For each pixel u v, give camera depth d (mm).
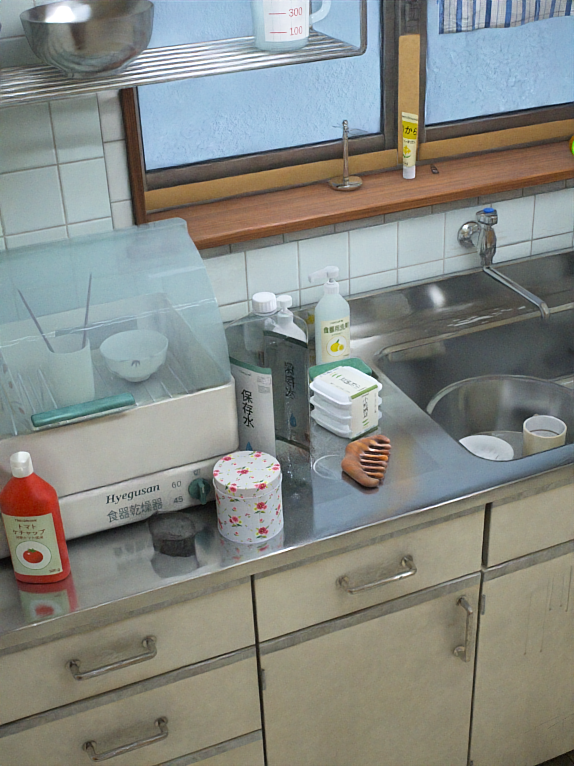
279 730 1756
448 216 2124
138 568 1542
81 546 1593
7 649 1459
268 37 1634
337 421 1820
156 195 2018
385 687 1814
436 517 1660
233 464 1590
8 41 1645
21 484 1445
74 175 1784
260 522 1569
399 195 2060
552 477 1726
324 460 1771
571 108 2323
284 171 2103
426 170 2187
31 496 1448
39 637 1458
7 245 1792
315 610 1663
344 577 1651
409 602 1739
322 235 2034
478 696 1930
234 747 1730
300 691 1734
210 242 1917
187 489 1633
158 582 1513
